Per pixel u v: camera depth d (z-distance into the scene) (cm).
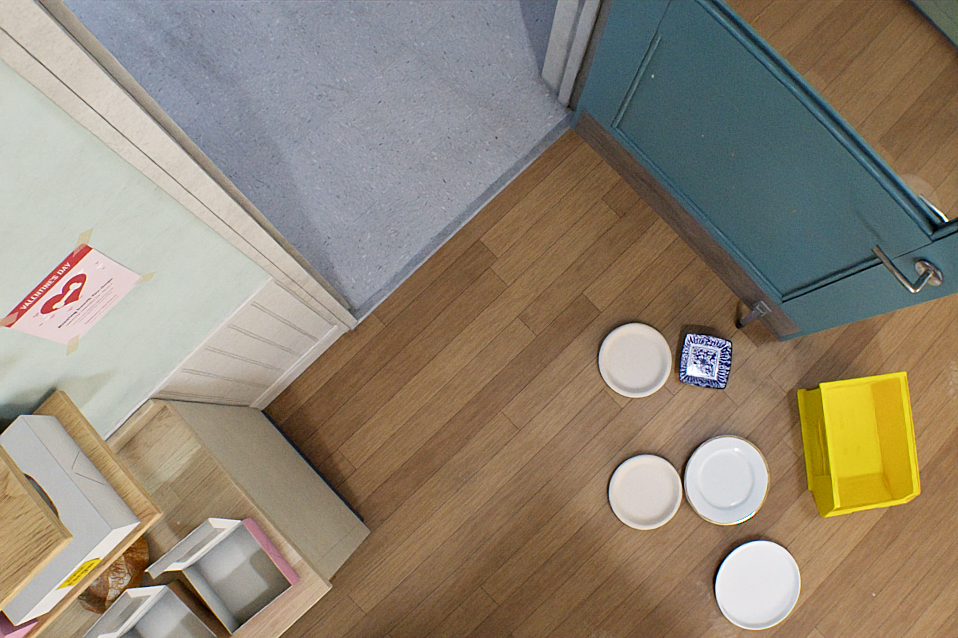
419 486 250.3
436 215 261.7
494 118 266.2
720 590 245.5
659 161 232.8
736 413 253.8
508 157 264.4
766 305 242.9
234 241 128.8
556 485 250.6
